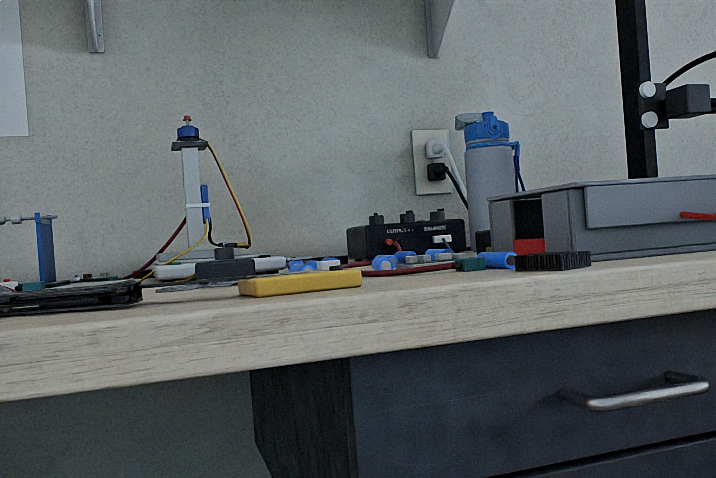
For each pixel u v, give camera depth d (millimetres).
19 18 932
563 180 1201
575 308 433
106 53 967
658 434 488
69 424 941
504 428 449
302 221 1051
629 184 529
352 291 414
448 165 1125
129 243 971
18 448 920
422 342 399
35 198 933
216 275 637
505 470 449
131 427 966
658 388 443
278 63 1045
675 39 1286
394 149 1102
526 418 455
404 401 428
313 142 1059
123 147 971
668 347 493
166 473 980
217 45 1016
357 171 1081
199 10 1009
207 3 1013
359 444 418
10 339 331
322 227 1061
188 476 989
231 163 1019
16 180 927
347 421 431
